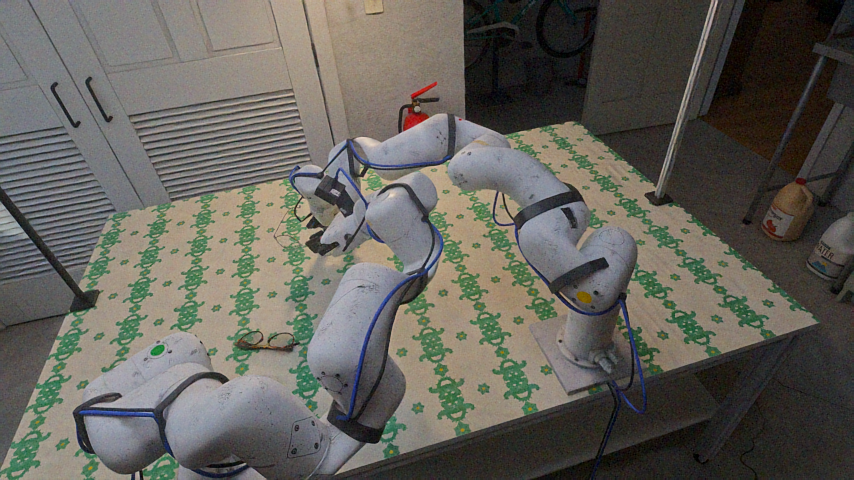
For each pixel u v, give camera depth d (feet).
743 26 10.481
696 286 3.765
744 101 11.258
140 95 5.610
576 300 2.617
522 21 11.883
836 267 6.553
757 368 3.907
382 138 6.772
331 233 2.832
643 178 4.986
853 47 5.881
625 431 4.484
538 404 3.076
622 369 3.176
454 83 6.522
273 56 5.711
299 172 3.516
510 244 4.318
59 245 6.600
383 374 1.787
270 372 3.416
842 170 7.566
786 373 5.657
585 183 4.990
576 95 12.161
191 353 2.320
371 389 1.754
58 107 5.467
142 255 4.573
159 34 5.273
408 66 6.214
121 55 5.307
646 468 4.931
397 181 2.586
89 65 5.282
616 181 4.978
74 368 3.565
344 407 1.814
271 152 6.497
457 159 2.766
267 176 6.728
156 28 5.230
